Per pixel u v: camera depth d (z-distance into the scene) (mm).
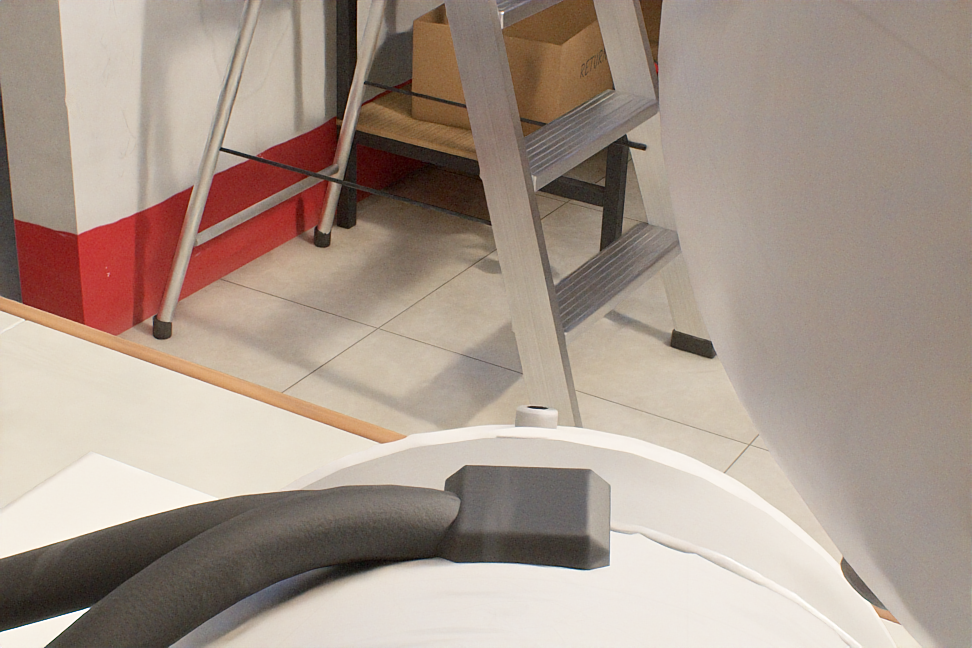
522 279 2064
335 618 106
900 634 479
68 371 596
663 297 2628
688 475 142
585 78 2715
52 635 462
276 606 114
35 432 558
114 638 108
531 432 145
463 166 2639
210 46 2445
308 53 2667
